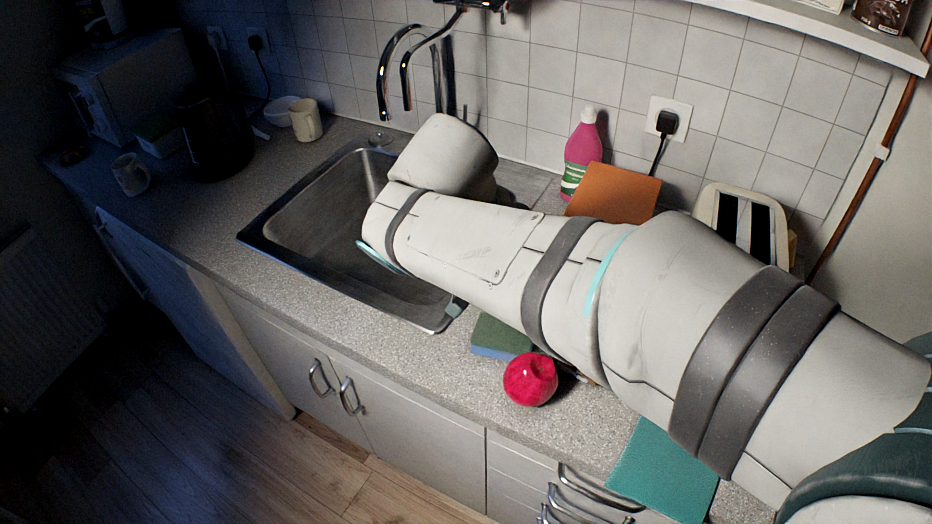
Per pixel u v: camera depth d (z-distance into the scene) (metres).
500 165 1.137
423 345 0.797
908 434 0.096
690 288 0.159
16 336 1.423
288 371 1.282
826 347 0.128
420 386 0.749
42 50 1.277
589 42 0.863
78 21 1.357
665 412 0.175
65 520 1.335
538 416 0.699
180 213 1.079
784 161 0.804
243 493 1.471
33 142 1.373
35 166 1.410
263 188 1.126
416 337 0.809
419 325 0.821
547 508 0.961
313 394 1.303
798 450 0.124
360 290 0.883
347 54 1.186
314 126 1.198
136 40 1.324
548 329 0.216
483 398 0.725
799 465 0.125
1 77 1.172
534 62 0.952
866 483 0.096
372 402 1.064
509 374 0.678
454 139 0.418
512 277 0.243
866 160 0.715
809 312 0.138
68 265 1.659
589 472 0.661
